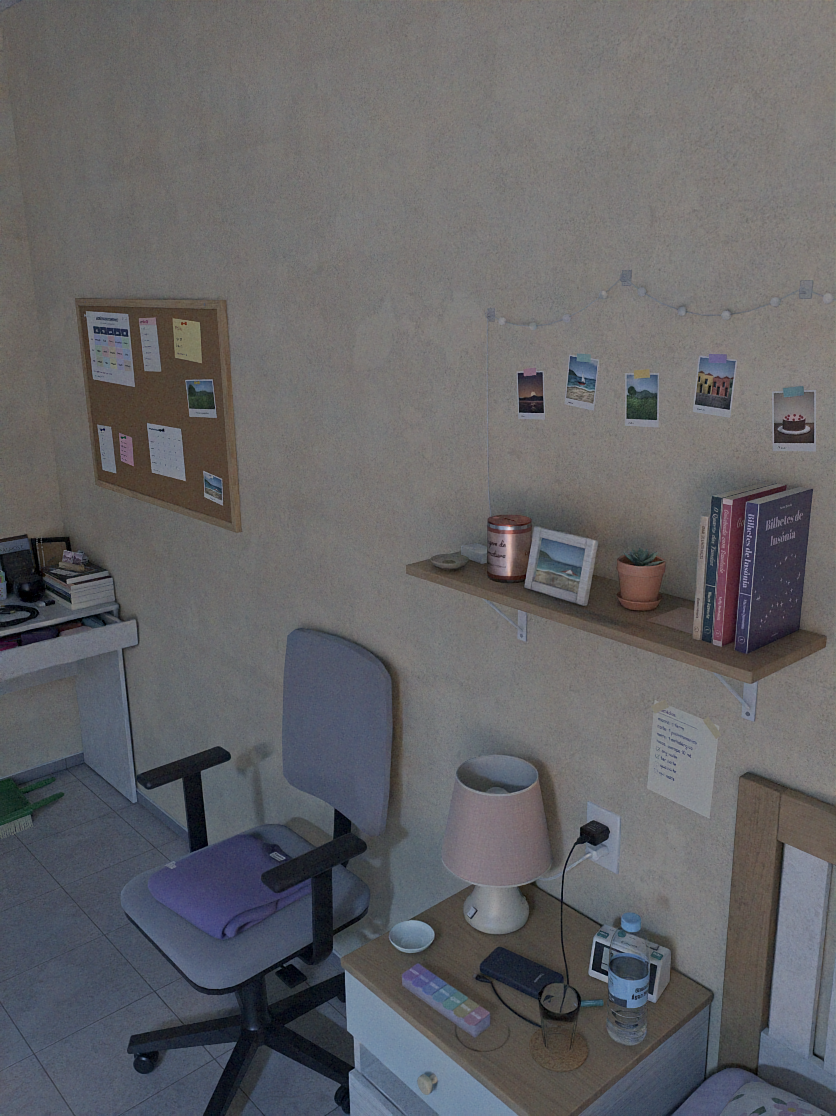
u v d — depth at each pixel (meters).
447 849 1.805
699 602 1.378
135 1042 2.313
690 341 1.479
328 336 2.160
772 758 1.510
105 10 2.625
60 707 3.727
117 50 2.618
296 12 2.030
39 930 2.846
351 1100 1.849
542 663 1.849
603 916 1.856
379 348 2.035
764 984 1.564
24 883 3.069
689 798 1.646
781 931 1.523
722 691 1.556
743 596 1.325
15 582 3.304
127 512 3.145
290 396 2.317
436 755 2.154
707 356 1.461
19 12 3.025
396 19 1.818
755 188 1.358
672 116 1.432
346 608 2.310
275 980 2.624
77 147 2.908
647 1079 1.586
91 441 3.207
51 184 3.096
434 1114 1.740
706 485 1.505
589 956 1.767
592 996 1.669
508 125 1.665
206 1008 2.528
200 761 2.391
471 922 1.840
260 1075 2.314
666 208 1.468
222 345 2.471
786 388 1.377
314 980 2.621
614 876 1.814
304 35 2.025
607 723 1.754
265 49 2.133
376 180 1.943
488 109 1.692
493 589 1.633
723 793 1.592
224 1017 2.349
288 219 2.188
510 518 1.679
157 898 2.161
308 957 2.089
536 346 1.711
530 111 1.624
